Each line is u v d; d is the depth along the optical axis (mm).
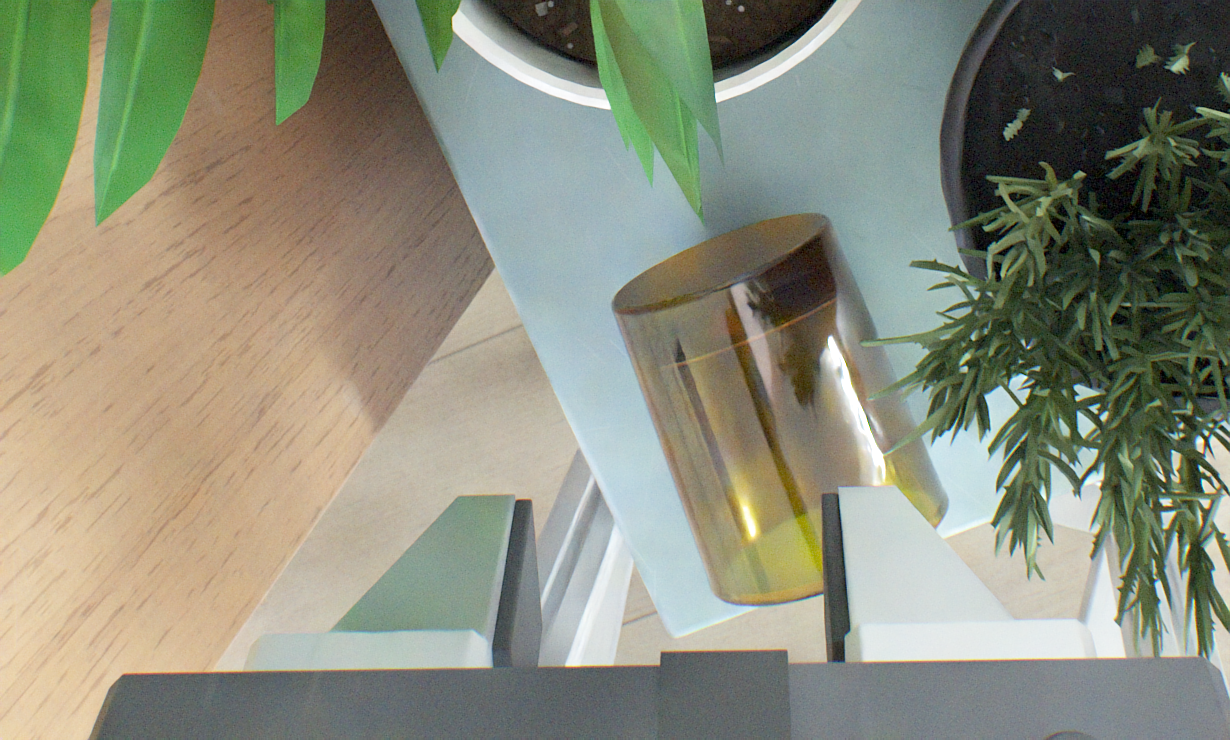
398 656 203
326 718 182
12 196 322
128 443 531
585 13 603
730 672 183
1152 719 176
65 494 494
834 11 564
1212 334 432
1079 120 557
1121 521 436
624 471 732
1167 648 1172
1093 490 1400
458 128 721
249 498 580
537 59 590
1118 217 518
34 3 335
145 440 540
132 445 533
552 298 726
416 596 220
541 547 1150
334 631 214
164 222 600
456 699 183
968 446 713
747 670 184
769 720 177
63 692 461
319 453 634
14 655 450
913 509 232
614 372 727
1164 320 516
